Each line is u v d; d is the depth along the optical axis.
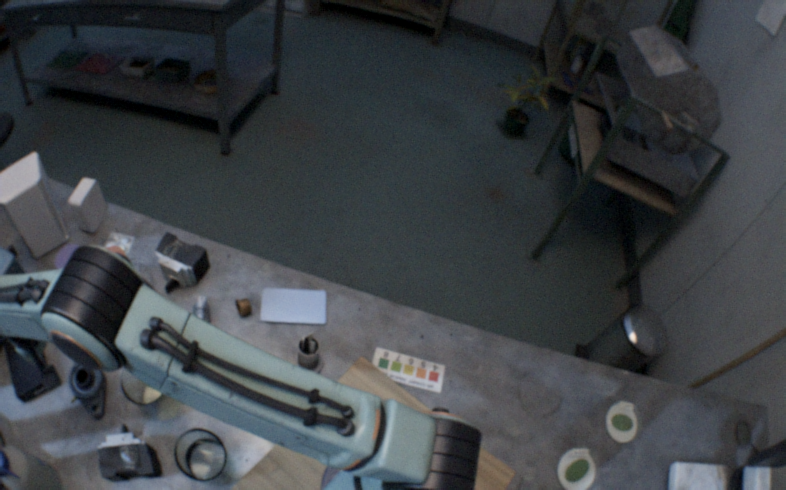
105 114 2.236
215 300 0.724
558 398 0.728
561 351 1.847
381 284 1.890
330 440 0.266
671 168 1.541
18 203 0.566
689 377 1.383
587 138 1.878
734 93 1.390
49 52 2.639
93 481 0.486
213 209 1.959
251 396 0.243
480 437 0.347
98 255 0.222
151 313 0.235
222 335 0.259
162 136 2.190
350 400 0.289
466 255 2.069
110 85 2.079
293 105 2.517
